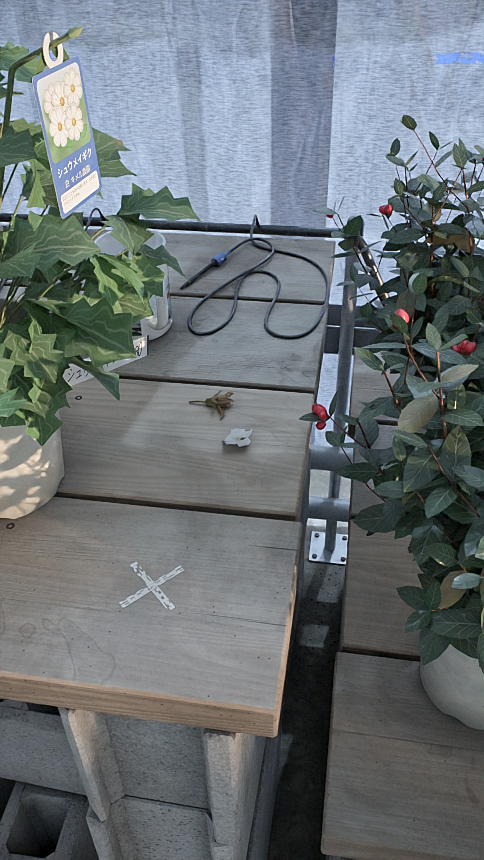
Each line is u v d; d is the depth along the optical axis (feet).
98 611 1.937
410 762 2.236
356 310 4.604
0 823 3.460
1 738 3.308
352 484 3.192
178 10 3.876
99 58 4.065
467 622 1.682
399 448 1.738
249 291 3.259
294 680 4.678
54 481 2.258
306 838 3.946
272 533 2.137
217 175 4.379
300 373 2.760
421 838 2.068
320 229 3.869
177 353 2.886
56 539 2.139
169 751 2.067
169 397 2.663
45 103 1.429
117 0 3.887
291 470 2.345
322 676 4.696
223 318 3.084
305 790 4.142
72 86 1.504
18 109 4.344
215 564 2.052
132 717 1.982
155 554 2.086
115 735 2.063
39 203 1.767
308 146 4.187
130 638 1.870
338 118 4.082
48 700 1.844
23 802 3.548
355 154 4.201
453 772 2.209
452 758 2.243
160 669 1.799
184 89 4.130
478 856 2.028
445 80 3.916
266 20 3.807
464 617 1.693
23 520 2.202
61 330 1.792
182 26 3.923
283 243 3.627
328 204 4.395
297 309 3.127
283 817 4.032
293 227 3.892
